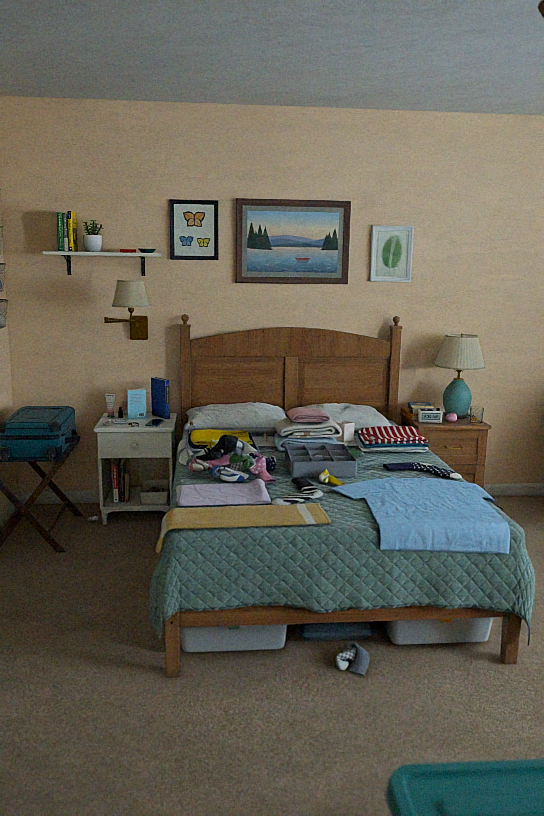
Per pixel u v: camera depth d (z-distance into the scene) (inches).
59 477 174.41
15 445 141.49
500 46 114.90
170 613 97.81
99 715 93.94
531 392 181.09
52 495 174.73
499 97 149.62
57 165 159.05
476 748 88.62
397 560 101.14
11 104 155.51
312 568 100.04
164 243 164.82
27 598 126.04
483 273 173.33
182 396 169.47
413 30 107.70
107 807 78.17
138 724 92.24
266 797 79.98
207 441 138.21
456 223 170.11
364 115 162.86
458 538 101.42
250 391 171.39
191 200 162.35
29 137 157.27
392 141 164.67
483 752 87.91
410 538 100.76
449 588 102.22
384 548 100.48
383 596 101.34
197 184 162.70
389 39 112.18
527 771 63.06
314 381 172.33
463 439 164.27
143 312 167.75
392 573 101.05
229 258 166.92
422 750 88.11
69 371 169.10
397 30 107.81
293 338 169.44
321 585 100.33
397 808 58.44
